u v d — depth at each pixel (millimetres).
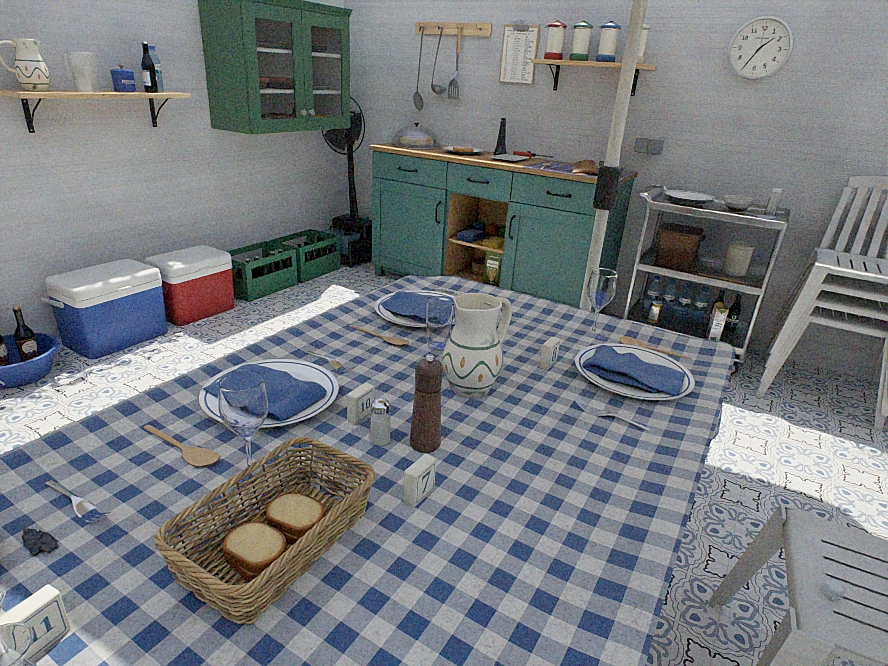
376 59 3917
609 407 1145
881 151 2656
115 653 616
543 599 713
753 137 2906
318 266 3896
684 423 1090
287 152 3827
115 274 2746
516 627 674
